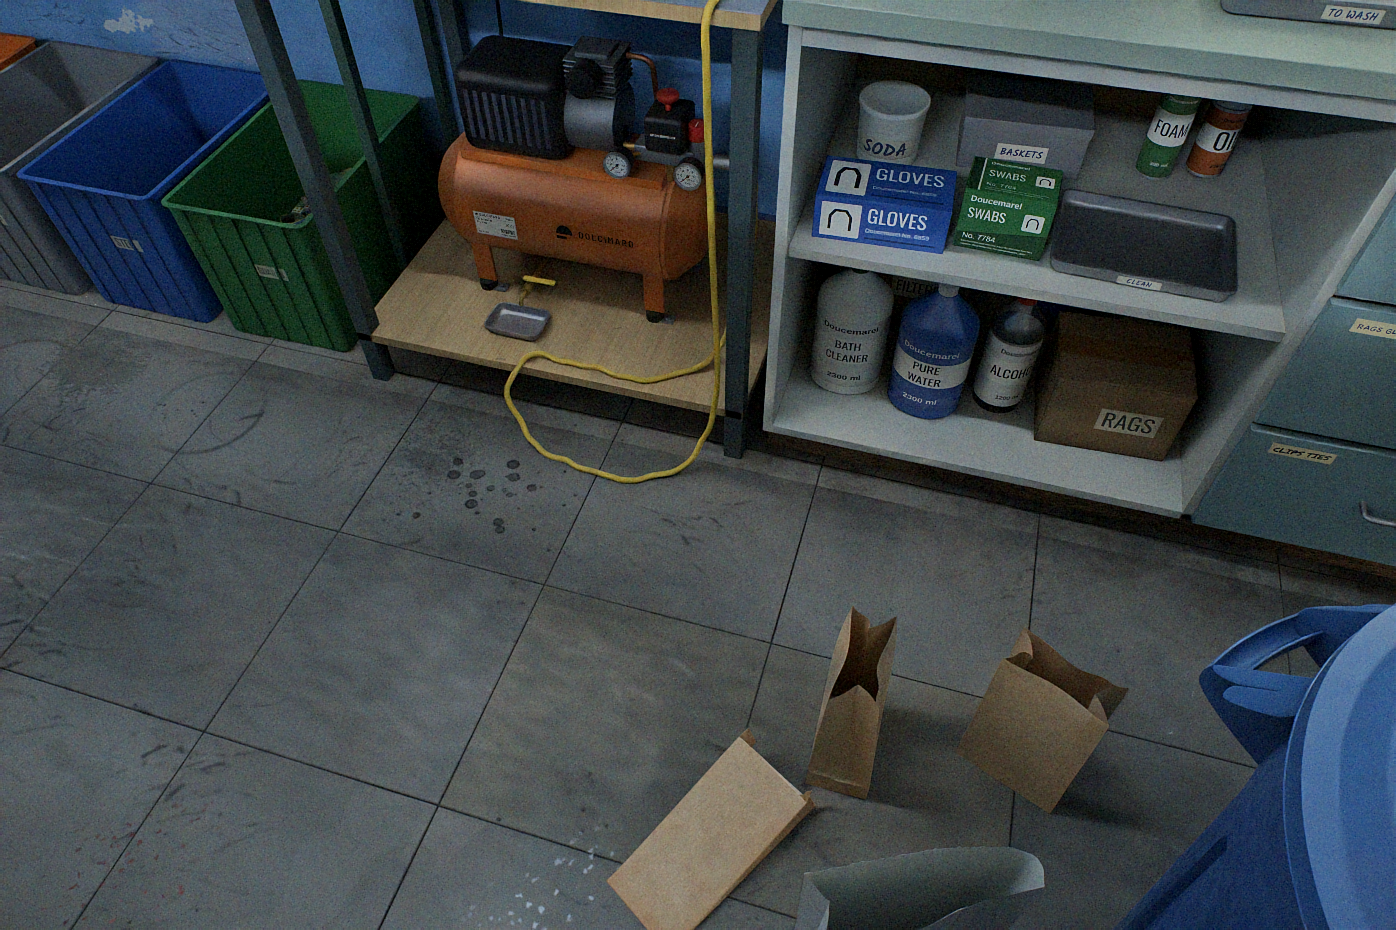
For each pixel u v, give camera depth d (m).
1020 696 1.273
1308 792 0.684
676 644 1.579
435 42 2.012
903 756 1.450
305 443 1.879
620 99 1.655
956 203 1.536
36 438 1.897
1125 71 1.119
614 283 1.980
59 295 2.183
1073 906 1.309
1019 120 1.525
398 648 1.581
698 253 1.793
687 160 1.616
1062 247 1.454
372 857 1.364
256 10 1.407
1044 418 1.668
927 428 1.737
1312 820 0.672
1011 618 1.603
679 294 1.954
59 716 1.511
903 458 1.708
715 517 1.748
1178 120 1.488
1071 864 1.345
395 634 1.599
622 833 1.381
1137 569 1.663
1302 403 1.360
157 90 2.189
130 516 1.768
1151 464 1.675
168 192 1.907
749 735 1.405
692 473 1.816
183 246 1.979
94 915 1.318
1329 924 0.628
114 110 2.091
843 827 1.383
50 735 1.490
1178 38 1.064
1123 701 1.503
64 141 1.991
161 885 1.343
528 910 1.315
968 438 1.720
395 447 1.872
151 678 1.552
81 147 2.032
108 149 2.096
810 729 1.480
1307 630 0.944
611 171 1.666
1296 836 0.676
